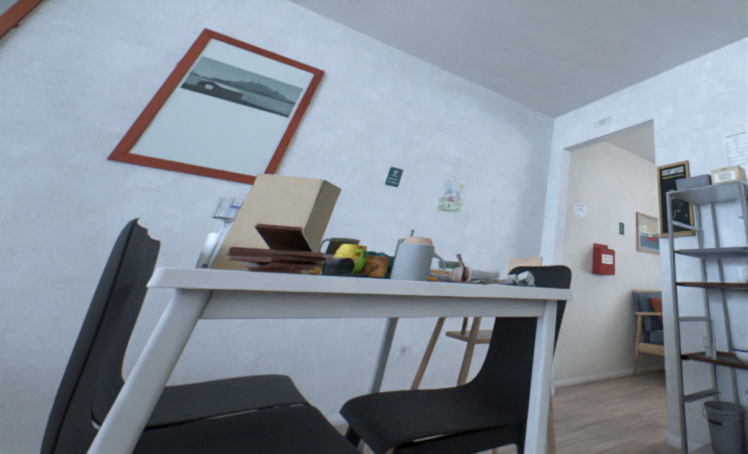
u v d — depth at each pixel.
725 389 1.945
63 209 1.652
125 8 1.990
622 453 1.894
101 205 1.730
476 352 2.738
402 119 2.891
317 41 2.626
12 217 1.556
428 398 1.083
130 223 0.602
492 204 3.228
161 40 2.052
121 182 1.794
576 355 3.360
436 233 2.802
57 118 1.718
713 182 2.107
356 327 2.273
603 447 1.956
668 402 2.123
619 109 3.409
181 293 0.512
